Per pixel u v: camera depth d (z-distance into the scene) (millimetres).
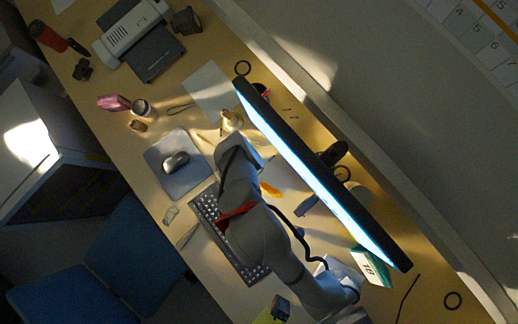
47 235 1866
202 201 993
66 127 1156
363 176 955
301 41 654
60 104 1259
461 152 433
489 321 826
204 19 1118
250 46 870
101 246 1320
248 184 441
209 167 1022
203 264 979
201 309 1667
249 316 934
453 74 335
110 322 1099
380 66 463
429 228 676
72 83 1156
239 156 551
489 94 304
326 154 700
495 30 240
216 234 972
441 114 413
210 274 971
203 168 1025
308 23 563
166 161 1010
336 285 469
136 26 1065
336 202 598
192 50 1104
